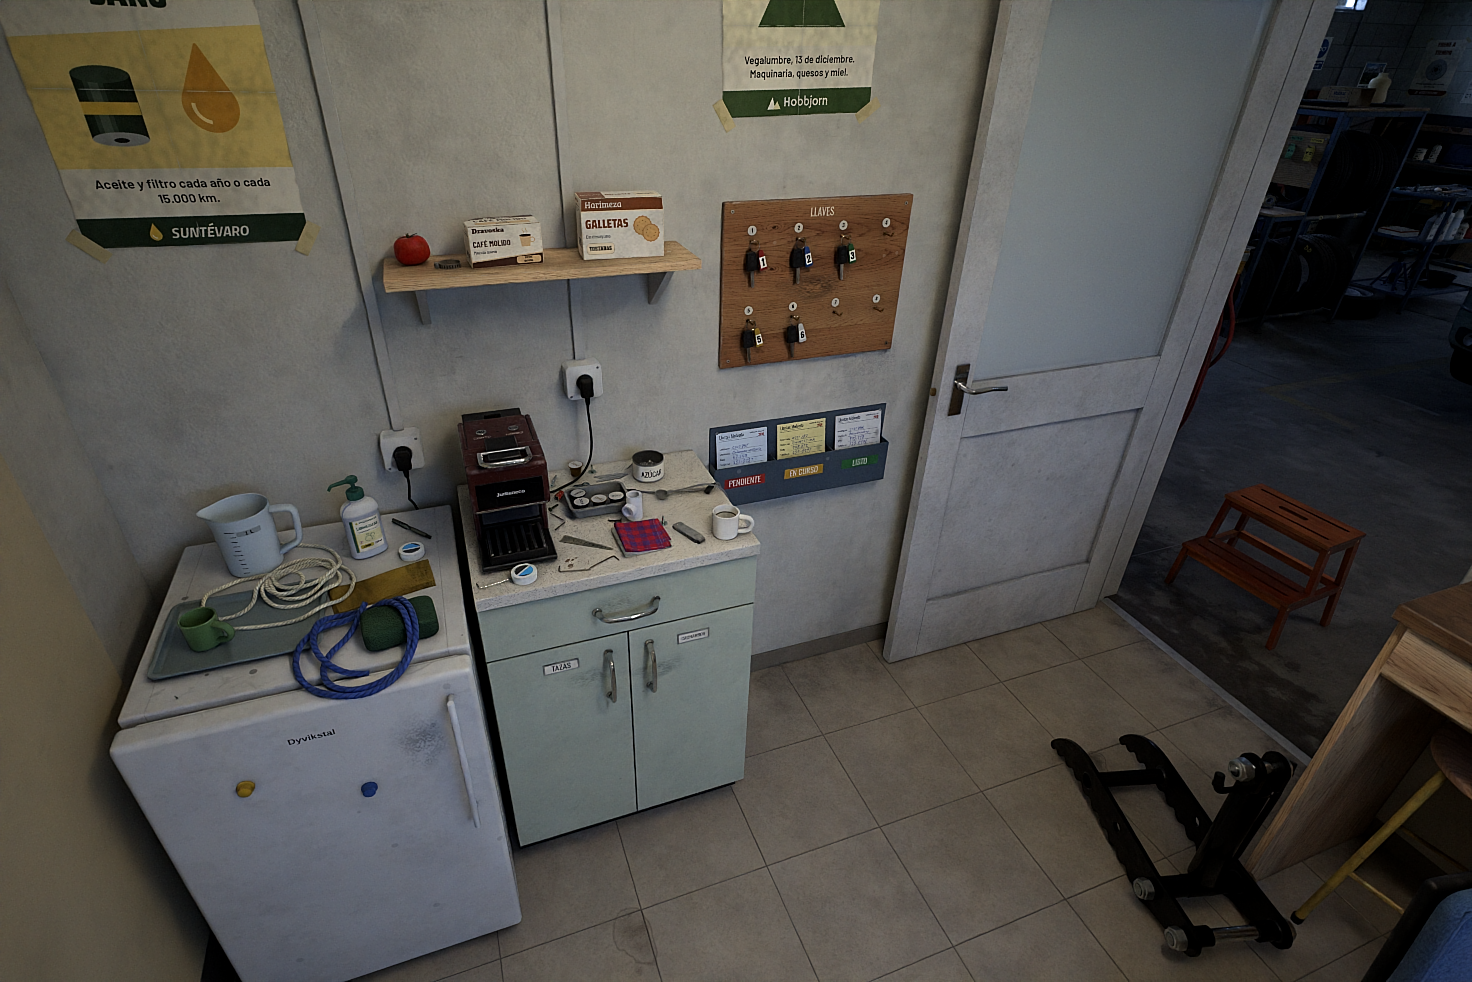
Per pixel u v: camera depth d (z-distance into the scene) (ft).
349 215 4.778
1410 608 4.704
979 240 6.089
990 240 6.126
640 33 4.894
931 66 5.683
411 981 5.517
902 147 5.920
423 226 5.001
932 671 8.363
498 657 5.094
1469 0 24.814
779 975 5.612
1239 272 7.634
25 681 3.645
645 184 5.370
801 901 6.097
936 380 6.737
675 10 4.900
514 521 5.244
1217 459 12.861
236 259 4.721
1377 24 25.614
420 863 5.043
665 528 5.506
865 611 8.500
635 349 5.963
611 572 5.041
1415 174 26.900
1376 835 5.446
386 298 5.138
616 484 5.870
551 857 6.372
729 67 5.180
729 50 5.126
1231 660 8.627
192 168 4.413
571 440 6.156
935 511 7.473
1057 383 7.198
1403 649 4.798
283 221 4.706
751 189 5.659
